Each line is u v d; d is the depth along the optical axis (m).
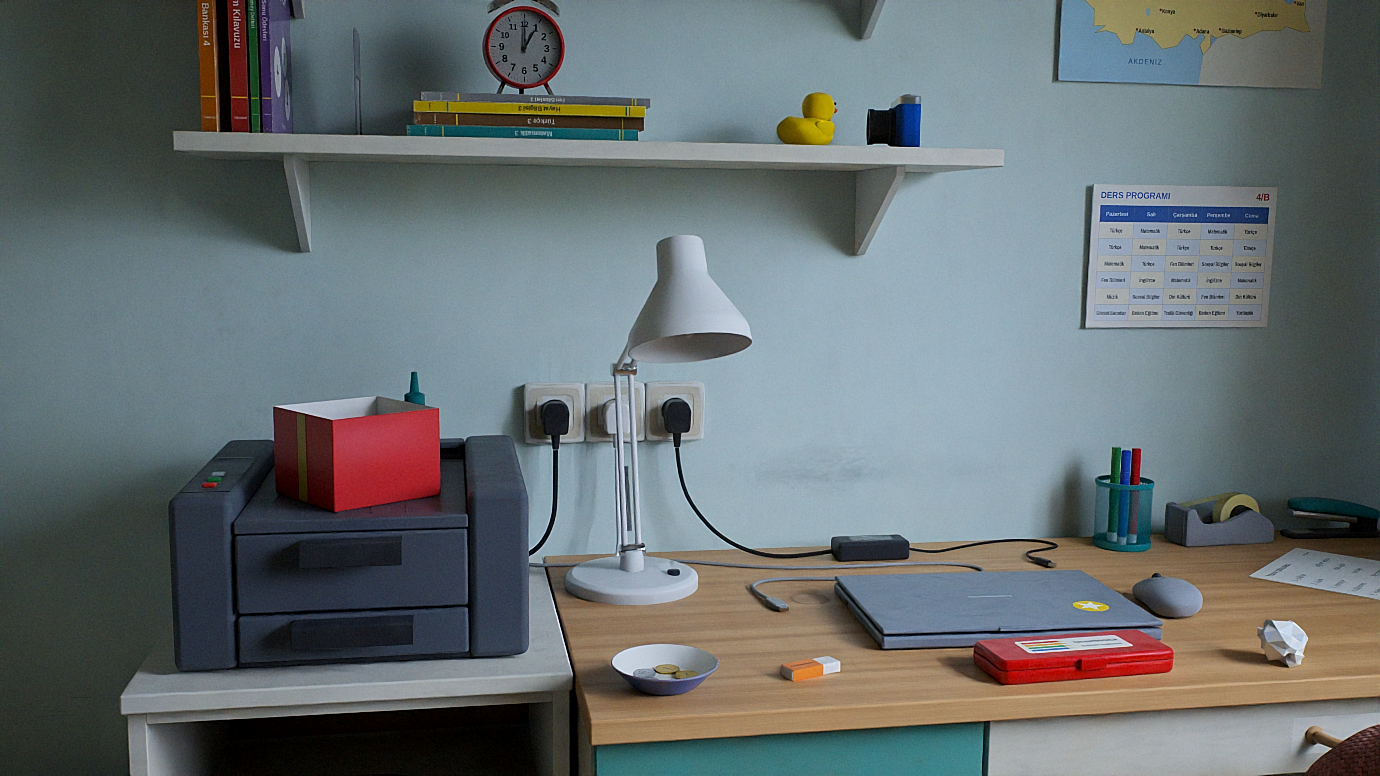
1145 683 1.331
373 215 1.728
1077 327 1.930
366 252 1.733
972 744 1.313
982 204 1.879
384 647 1.349
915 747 1.302
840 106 1.822
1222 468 2.004
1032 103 1.872
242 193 1.695
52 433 1.691
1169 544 1.914
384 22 1.699
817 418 1.876
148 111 1.661
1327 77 1.950
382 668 1.351
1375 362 2.028
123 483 1.715
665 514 1.854
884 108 1.834
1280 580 1.721
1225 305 1.959
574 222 1.777
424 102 1.523
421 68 1.715
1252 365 1.990
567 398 1.792
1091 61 1.870
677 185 1.796
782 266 1.837
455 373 1.775
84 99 1.646
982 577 1.633
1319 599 1.639
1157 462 1.983
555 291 1.784
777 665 1.374
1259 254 1.957
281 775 1.652
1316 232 1.980
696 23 1.771
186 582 1.307
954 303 1.891
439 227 1.745
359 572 1.335
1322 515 1.962
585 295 1.793
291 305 1.724
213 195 1.689
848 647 1.434
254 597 1.319
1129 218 1.911
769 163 1.630
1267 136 1.945
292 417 1.398
